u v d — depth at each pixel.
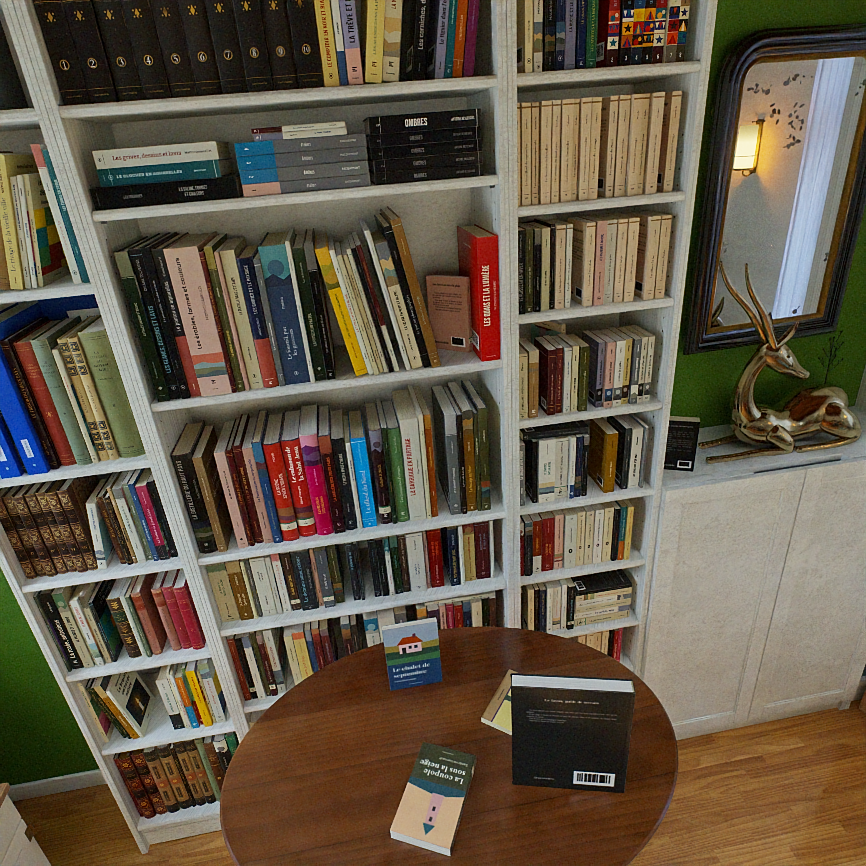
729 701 1.965
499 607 1.774
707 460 1.635
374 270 1.392
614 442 1.498
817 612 1.845
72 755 1.998
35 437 1.259
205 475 1.359
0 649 1.774
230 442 1.387
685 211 1.252
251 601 1.542
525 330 1.595
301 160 1.113
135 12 0.990
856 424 1.635
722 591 1.738
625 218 1.274
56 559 1.402
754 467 1.609
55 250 1.196
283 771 1.243
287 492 1.416
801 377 1.593
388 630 1.325
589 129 1.173
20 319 1.264
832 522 1.689
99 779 2.048
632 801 1.135
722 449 1.703
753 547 1.682
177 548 1.402
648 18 1.111
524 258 1.261
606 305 1.327
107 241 1.143
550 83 1.146
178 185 1.097
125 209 1.093
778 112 1.436
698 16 1.125
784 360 1.545
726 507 1.602
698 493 1.557
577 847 1.070
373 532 1.481
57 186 1.080
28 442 1.254
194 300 1.186
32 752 1.964
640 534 1.676
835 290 1.665
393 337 1.546
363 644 1.845
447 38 1.074
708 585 1.718
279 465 1.380
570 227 1.256
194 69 1.040
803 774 1.915
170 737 1.672
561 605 1.714
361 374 1.316
